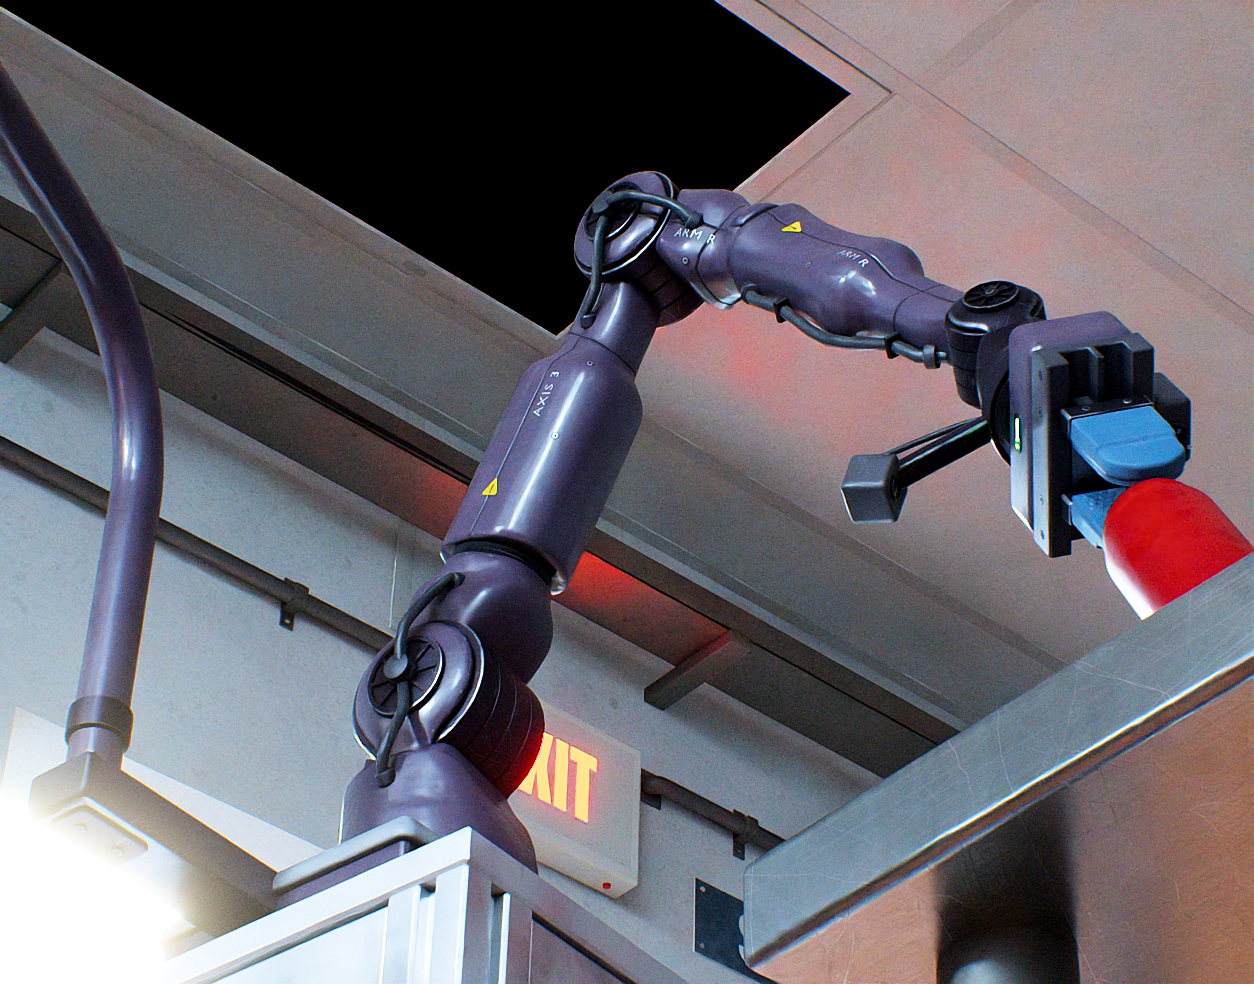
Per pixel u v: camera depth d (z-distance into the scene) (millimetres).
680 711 3908
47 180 1525
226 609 3473
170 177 3544
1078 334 1446
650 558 3749
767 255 1684
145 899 4709
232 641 3456
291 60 3405
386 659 1656
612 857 3631
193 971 1237
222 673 3423
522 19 3351
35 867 4650
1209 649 1019
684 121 3458
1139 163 3485
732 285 1726
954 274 3629
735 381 3781
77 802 1444
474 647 1645
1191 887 1099
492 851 1179
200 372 3457
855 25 3341
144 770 3296
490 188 3545
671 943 3697
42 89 3447
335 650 3555
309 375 3500
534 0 3330
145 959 4840
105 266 1570
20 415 3405
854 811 1134
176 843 1475
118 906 4726
